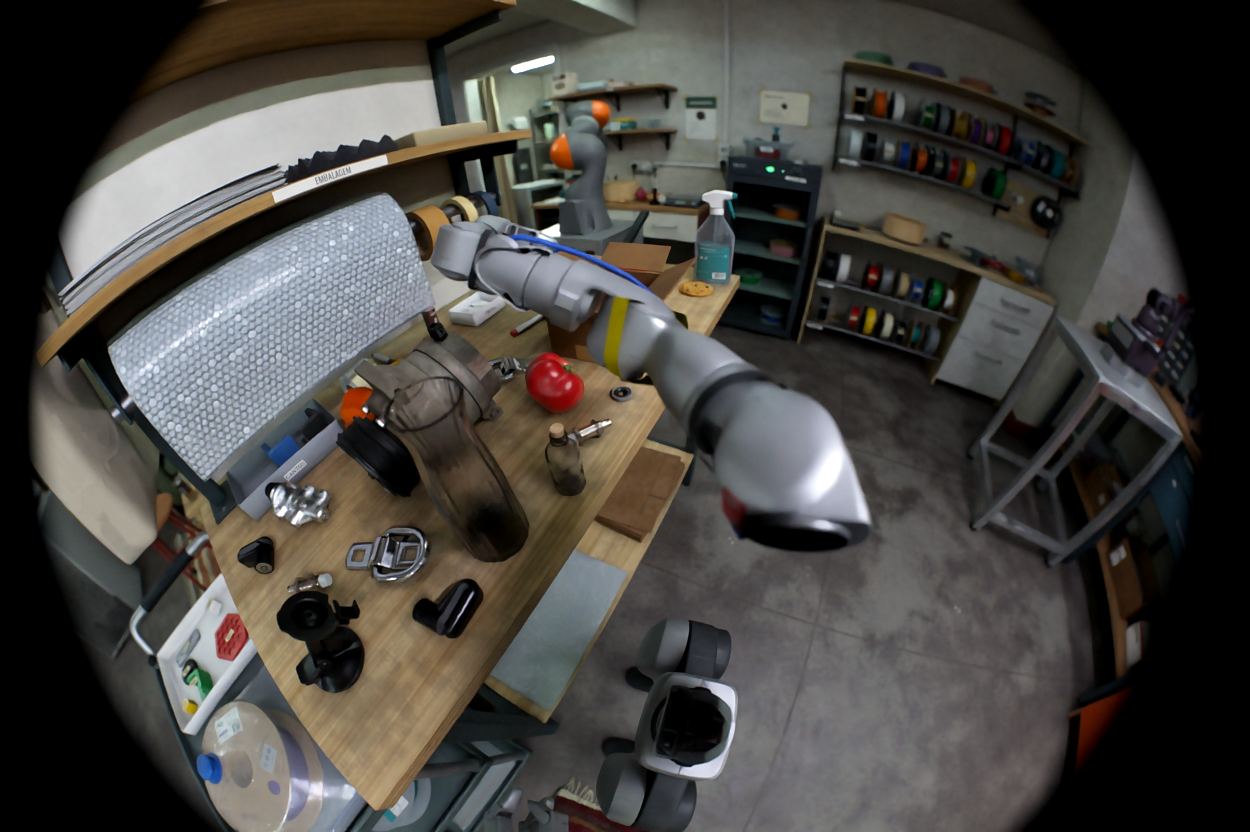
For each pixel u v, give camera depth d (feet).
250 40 0.586
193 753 0.572
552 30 5.750
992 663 2.380
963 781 1.535
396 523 1.323
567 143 4.107
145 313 0.660
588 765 2.472
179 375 0.784
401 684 0.855
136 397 0.629
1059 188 3.051
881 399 5.971
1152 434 2.145
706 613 3.593
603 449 1.584
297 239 1.128
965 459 4.691
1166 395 1.394
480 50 6.600
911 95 3.873
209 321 0.860
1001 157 3.287
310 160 1.026
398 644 0.955
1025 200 3.674
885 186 5.303
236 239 1.168
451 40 1.513
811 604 3.501
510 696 2.468
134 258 0.494
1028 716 1.694
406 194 2.009
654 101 6.292
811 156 5.694
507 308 2.736
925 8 2.510
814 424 0.560
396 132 1.728
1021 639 2.423
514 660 2.703
